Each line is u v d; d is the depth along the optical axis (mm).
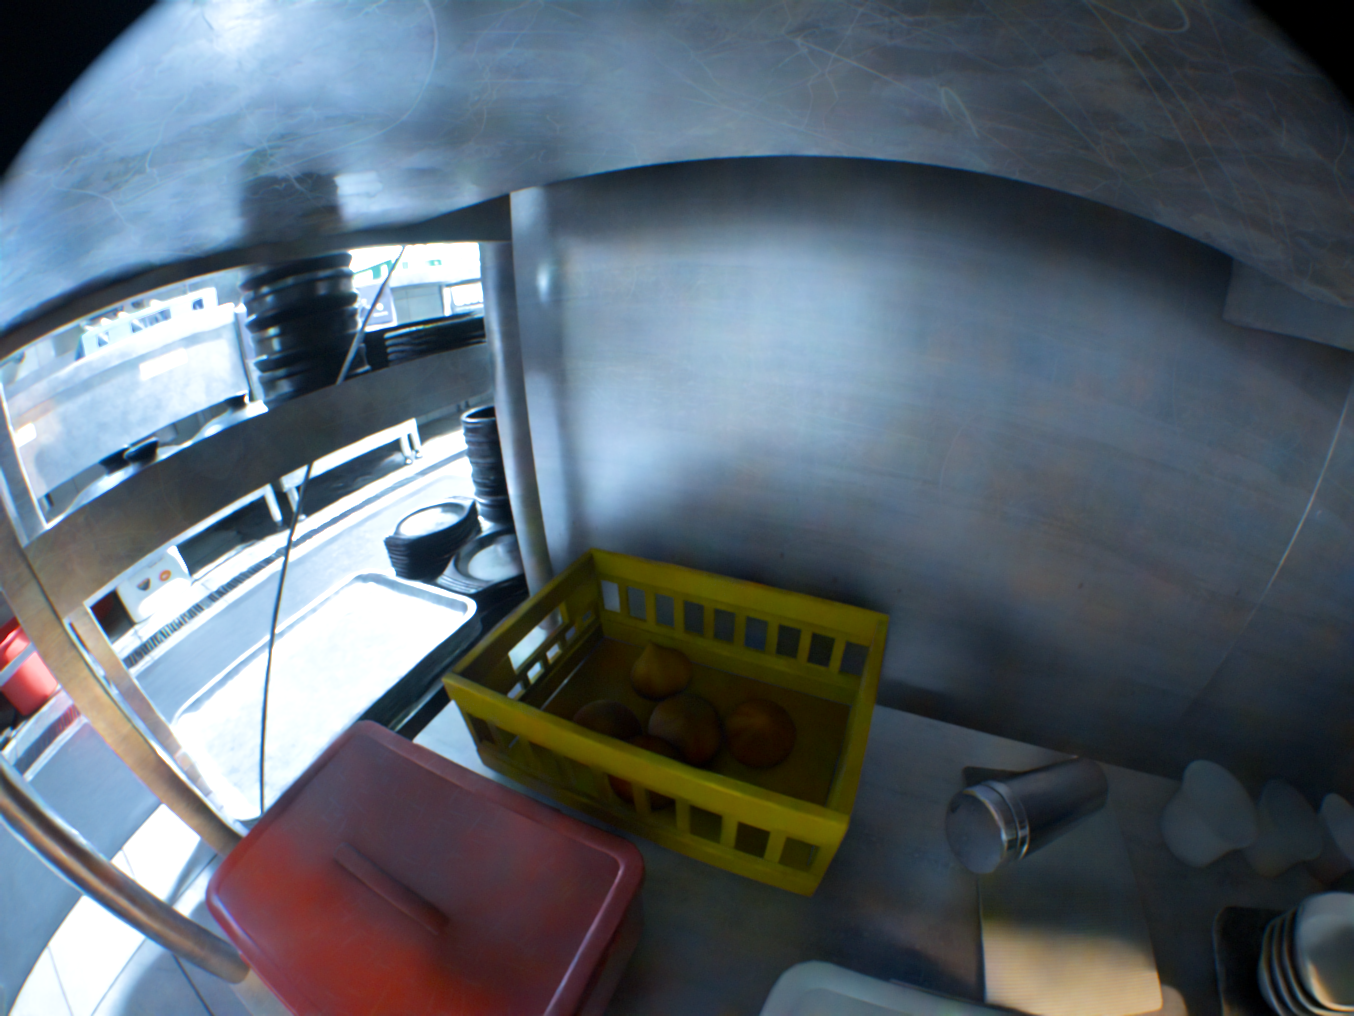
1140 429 314
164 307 743
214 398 1019
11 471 179
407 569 809
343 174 122
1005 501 411
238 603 1065
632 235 387
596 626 636
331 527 1455
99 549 185
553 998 218
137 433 801
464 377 494
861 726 372
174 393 877
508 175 186
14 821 89
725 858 391
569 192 372
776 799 320
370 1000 198
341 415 366
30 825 101
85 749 580
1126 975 283
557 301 455
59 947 249
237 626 979
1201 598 360
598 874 284
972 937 346
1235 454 275
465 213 307
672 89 104
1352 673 279
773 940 359
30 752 511
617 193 362
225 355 996
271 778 445
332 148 94
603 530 623
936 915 367
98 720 196
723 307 406
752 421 467
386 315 1502
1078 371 315
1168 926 311
